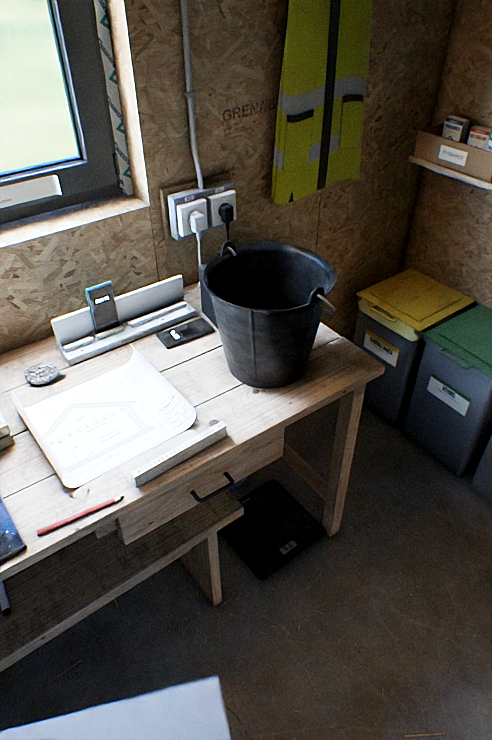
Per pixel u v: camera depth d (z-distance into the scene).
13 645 1.181
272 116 1.571
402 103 1.847
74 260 1.451
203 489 1.234
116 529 1.173
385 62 1.708
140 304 1.526
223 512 1.435
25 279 1.399
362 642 1.602
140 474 1.103
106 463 1.167
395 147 1.943
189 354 1.451
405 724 1.440
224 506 1.449
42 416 1.279
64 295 1.489
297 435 2.235
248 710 1.470
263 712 1.466
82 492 1.111
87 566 1.322
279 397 1.319
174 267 1.656
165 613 1.676
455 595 1.707
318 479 1.812
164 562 1.351
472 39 1.748
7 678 1.540
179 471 1.149
